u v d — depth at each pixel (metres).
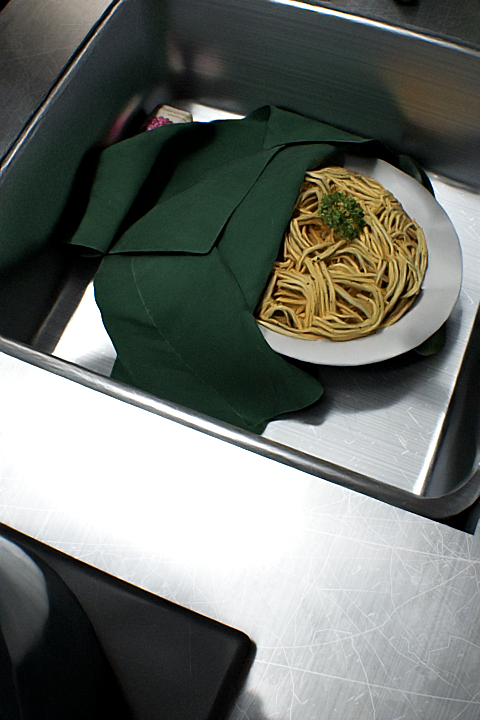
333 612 0.358
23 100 0.500
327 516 0.377
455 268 0.547
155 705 0.324
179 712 0.323
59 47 0.519
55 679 0.253
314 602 0.360
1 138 0.487
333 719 0.337
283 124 0.637
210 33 0.589
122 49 0.562
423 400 0.563
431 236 0.568
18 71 0.512
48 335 0.602
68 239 0.577
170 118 0.633
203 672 0.329
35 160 0.505
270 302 0.513
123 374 0.537
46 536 0.380
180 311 0.521
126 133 0.633
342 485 0.386
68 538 0.379
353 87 0.584
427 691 0.339
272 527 0.376
